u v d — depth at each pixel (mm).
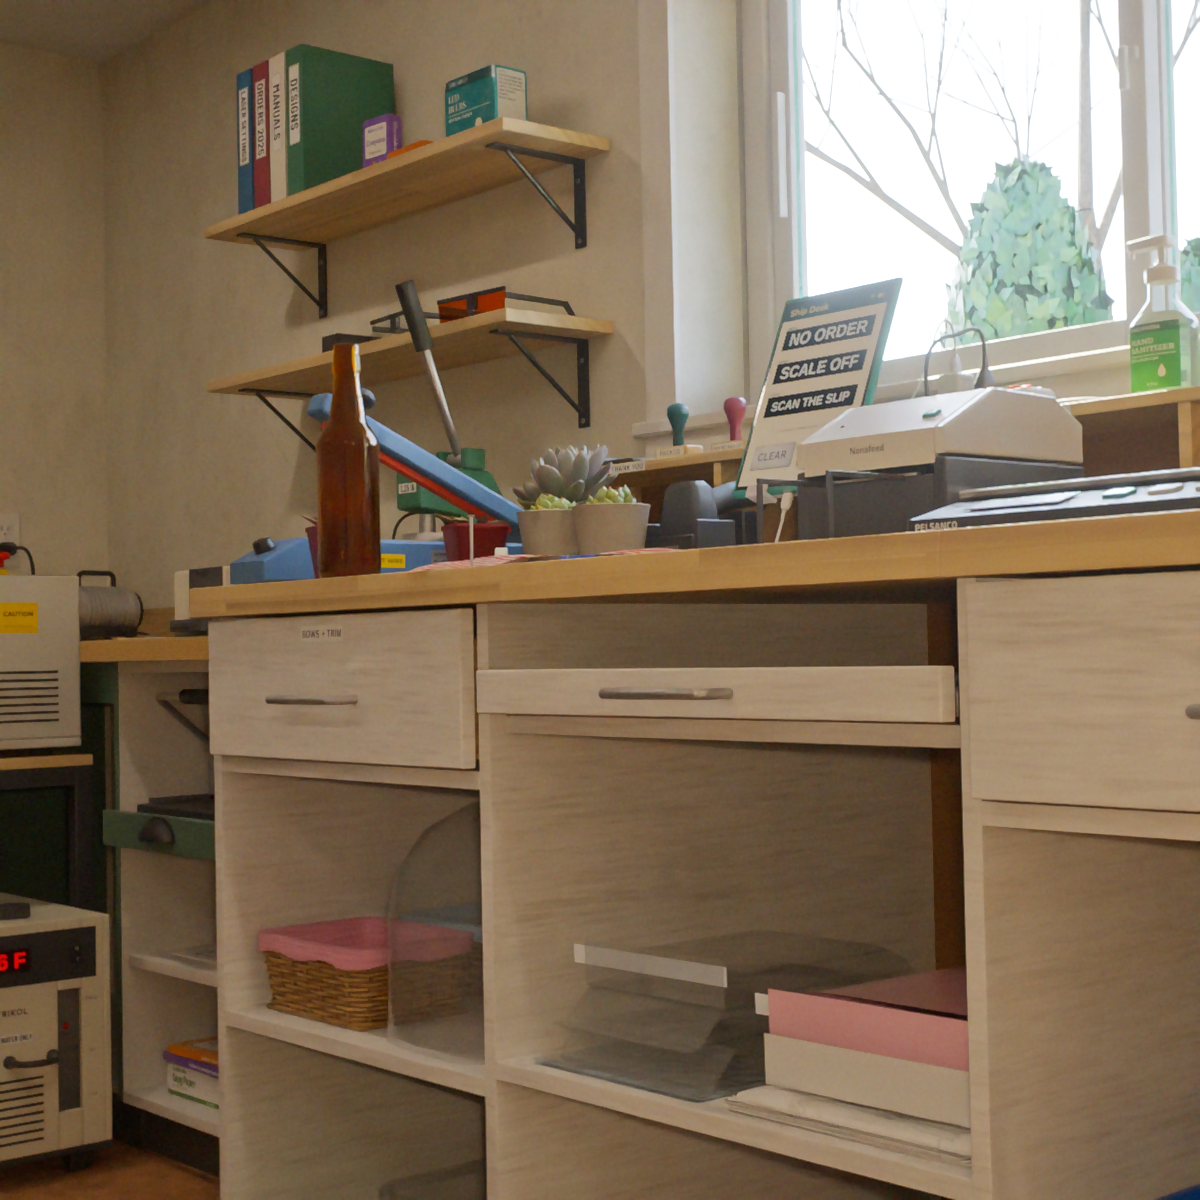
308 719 2083
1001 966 1411
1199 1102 1571
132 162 3975
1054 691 1331
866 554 1449
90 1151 3059
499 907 1862
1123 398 1894
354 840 2382
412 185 2983
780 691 1535
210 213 3720
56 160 4010
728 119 2764
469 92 2848
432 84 3149
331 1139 2345
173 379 3834
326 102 3128
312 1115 2329
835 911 2169
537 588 1756
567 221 2831
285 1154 2303
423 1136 2433
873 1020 1571
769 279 2743
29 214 3967
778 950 2108
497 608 1873
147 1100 3069
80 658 3151
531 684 1782
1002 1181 1403
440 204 3113
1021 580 1354
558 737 1917
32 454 3953
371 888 2396
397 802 2425
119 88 4022
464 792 2494
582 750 1937
